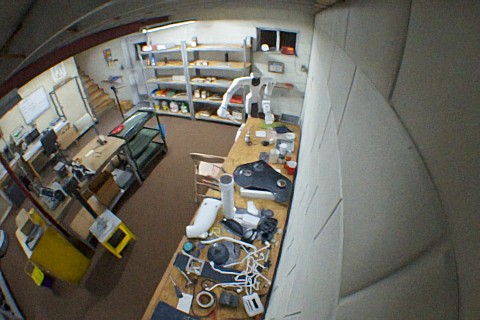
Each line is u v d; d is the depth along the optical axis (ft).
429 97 0.363
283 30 9.955
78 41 5.439
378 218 0.599
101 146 7.421
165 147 11.105
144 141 9.659
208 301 3.411
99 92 16.367
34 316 3.082
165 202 8.816
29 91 7.749
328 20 2.814
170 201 8.869
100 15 2.223
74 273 5.133
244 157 6.712
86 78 15.849
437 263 0.231
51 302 4.111
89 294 5.073
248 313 3.115
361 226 0.732
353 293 0.590
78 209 8.098
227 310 3.276
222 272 3.818
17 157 7.042
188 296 3.460
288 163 6.023
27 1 0.690
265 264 4.049
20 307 2.916
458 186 0.229
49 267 3.956
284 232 5.242
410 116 0.475
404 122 0.537
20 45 1.435
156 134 9.932
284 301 1.891
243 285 3.670
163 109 14.594
